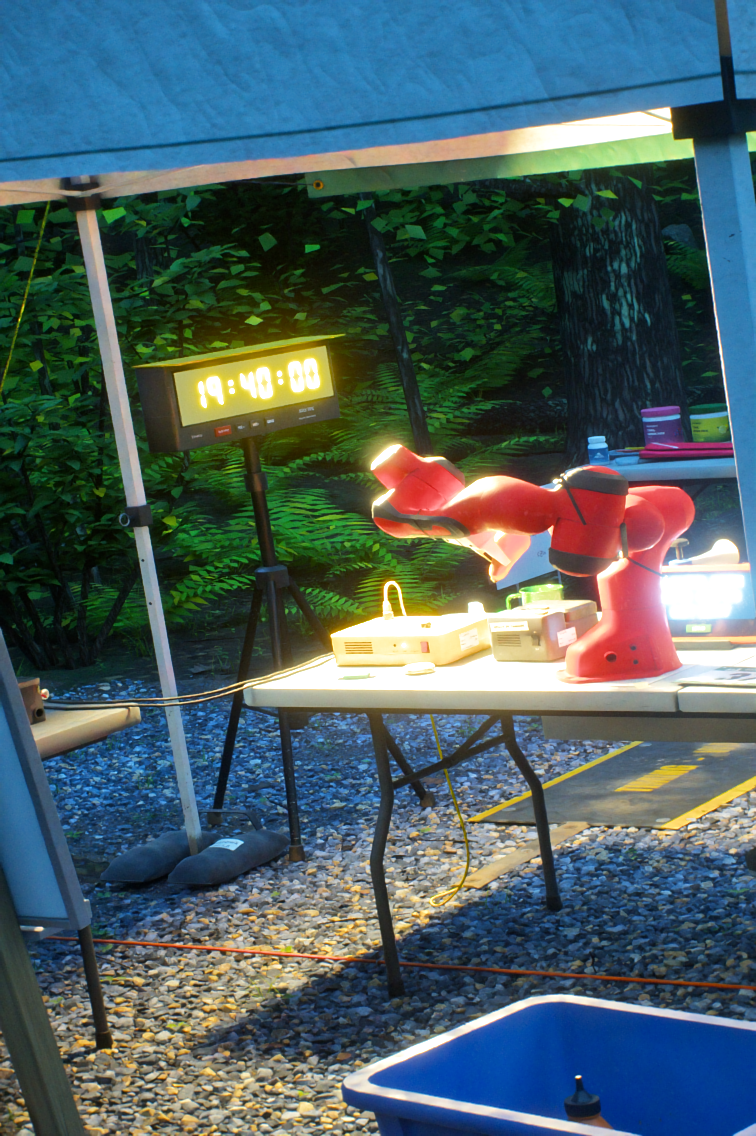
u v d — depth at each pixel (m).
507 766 7.364
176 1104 4.887
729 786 6.821
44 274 20.990
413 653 5.335
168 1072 5.089
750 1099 3.007
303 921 6.025
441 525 4.807
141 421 9.430
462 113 2.238
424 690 5.102
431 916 5.939
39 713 5.192
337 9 2.282
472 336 17.414
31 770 2.993
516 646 5.260
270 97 2.333
